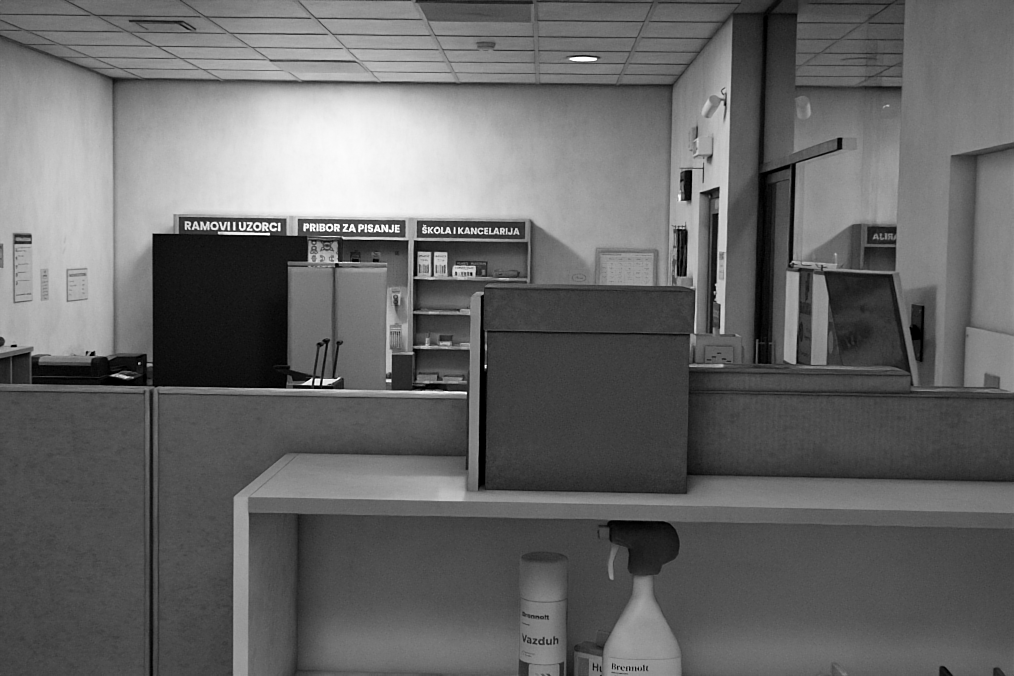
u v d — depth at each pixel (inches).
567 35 320.56
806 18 285.02
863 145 284.79
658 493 67.18
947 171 131.09
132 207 426.53
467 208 423.29
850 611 77.45
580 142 420.88
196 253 344.92
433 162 422.69
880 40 283.03
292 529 76.38
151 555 79.56
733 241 288.49
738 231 288.32
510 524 77.73
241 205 425.42
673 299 66.34
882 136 297.35
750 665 77.83
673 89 415.62
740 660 77.83
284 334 344.96
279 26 313.63
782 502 65.37
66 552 79.45
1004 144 115.65
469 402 66.77
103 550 79.37
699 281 342.18
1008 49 114.55
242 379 346.33
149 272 427.69
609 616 77.90
